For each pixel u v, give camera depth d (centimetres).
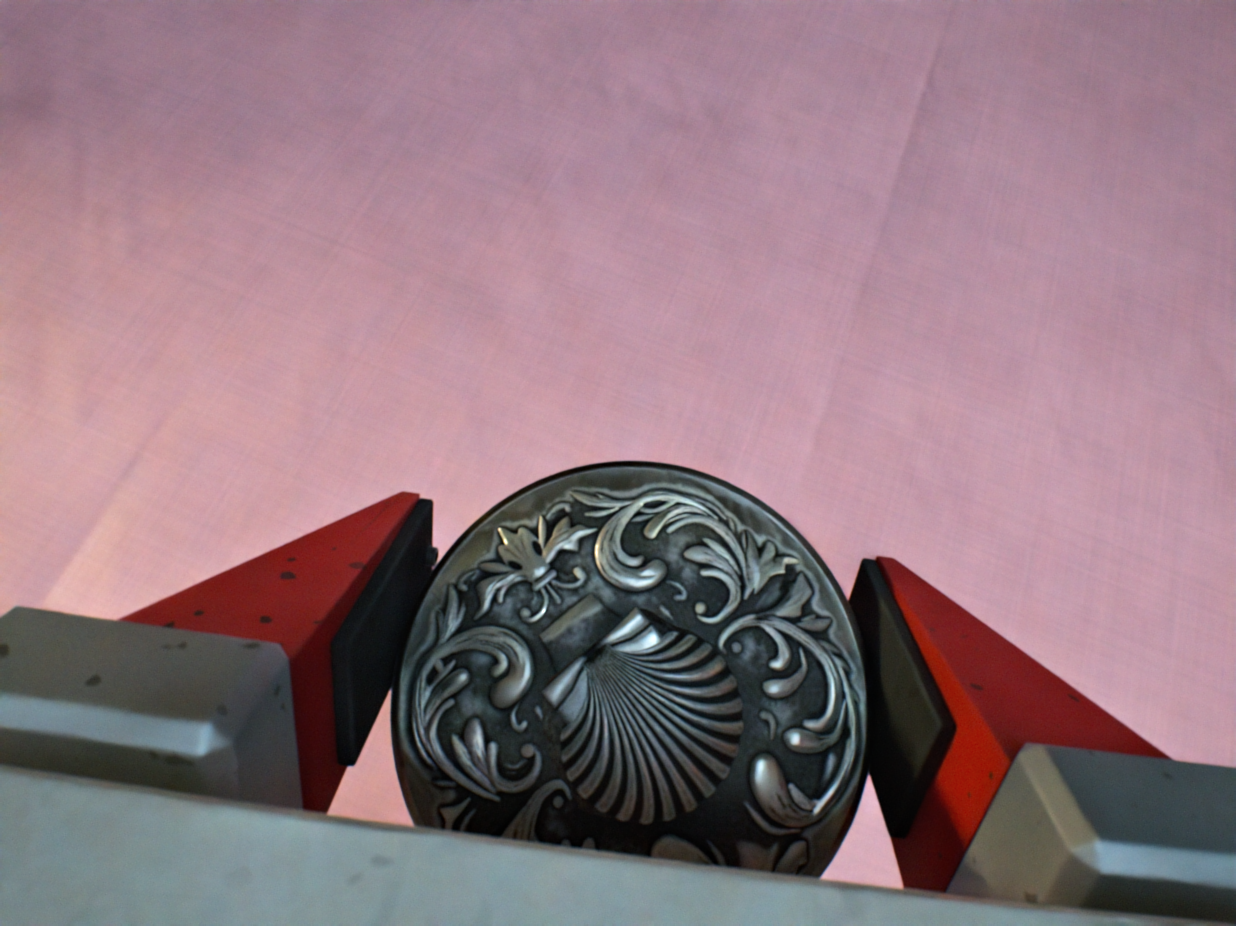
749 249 31.1
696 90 34.3
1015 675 7.6
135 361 27.2
